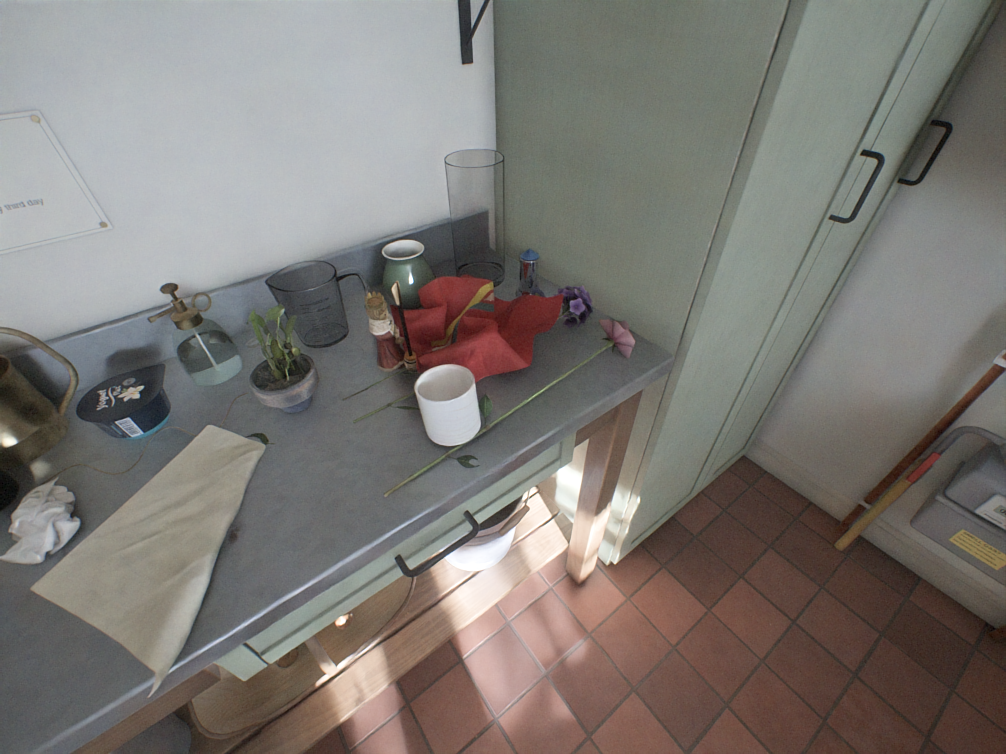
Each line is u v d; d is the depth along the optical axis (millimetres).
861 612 1262
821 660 1177
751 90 532
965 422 1092
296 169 759
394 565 622
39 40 525
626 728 1081
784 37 487
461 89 853
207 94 640
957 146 911
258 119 690
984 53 834
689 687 1140
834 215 826
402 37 747
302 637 573
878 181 907
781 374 1318
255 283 800
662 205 693
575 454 1242
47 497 543
